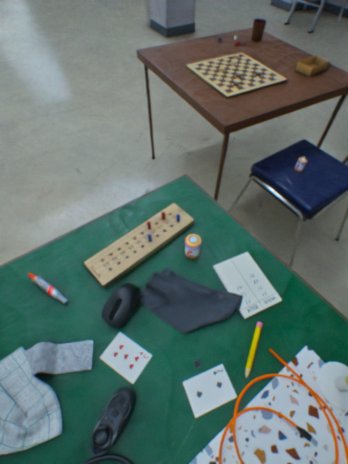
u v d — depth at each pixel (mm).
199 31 3710
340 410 498
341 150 2173
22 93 2591
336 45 3523
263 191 1871
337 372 531
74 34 3531
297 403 503
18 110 2410
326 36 3712
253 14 4214
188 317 596
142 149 2119
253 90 1225
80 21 3833
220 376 529
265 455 457
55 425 474
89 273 658
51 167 1966
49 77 2800
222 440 464
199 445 465
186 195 824
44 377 521
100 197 1799
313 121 2420
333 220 1728
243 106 1147
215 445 463
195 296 618
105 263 652
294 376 530
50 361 521
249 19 4065
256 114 1113
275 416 490
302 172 1298
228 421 486
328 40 3623
